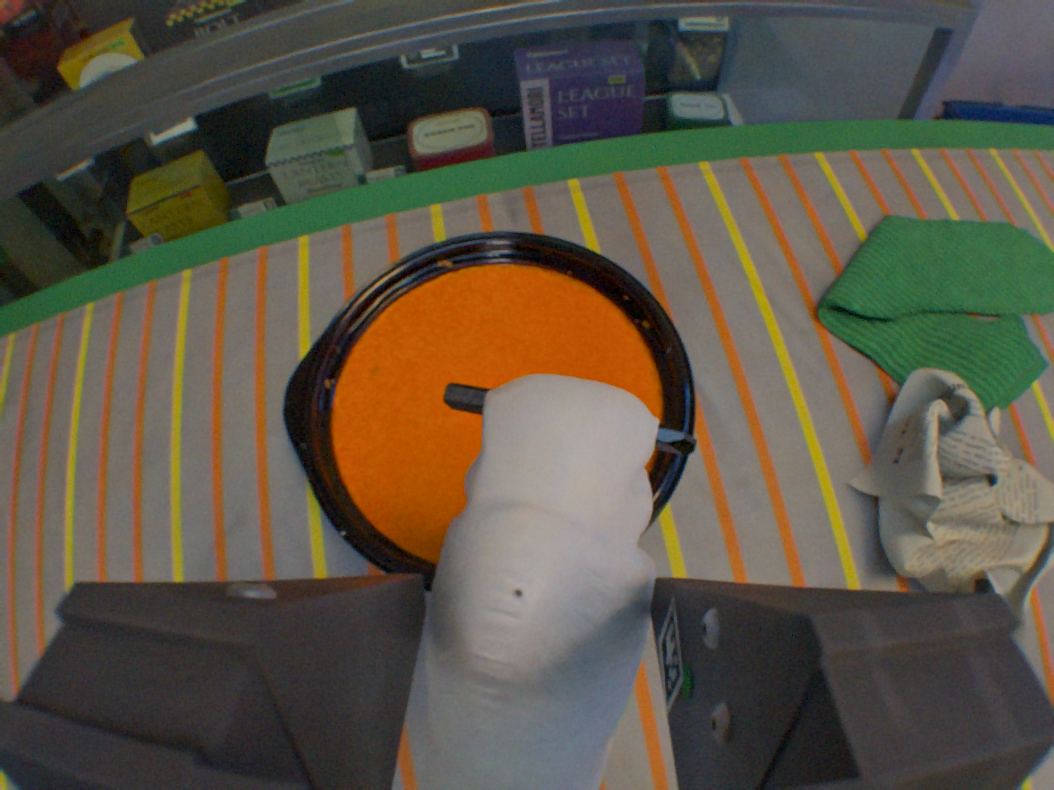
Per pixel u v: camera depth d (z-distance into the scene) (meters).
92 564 0.341
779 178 0.409
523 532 0.127
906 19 0.432
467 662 0.122
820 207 0.398
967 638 0.054
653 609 0.146
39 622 0.328
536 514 0.129
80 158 0.432
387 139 1.095
